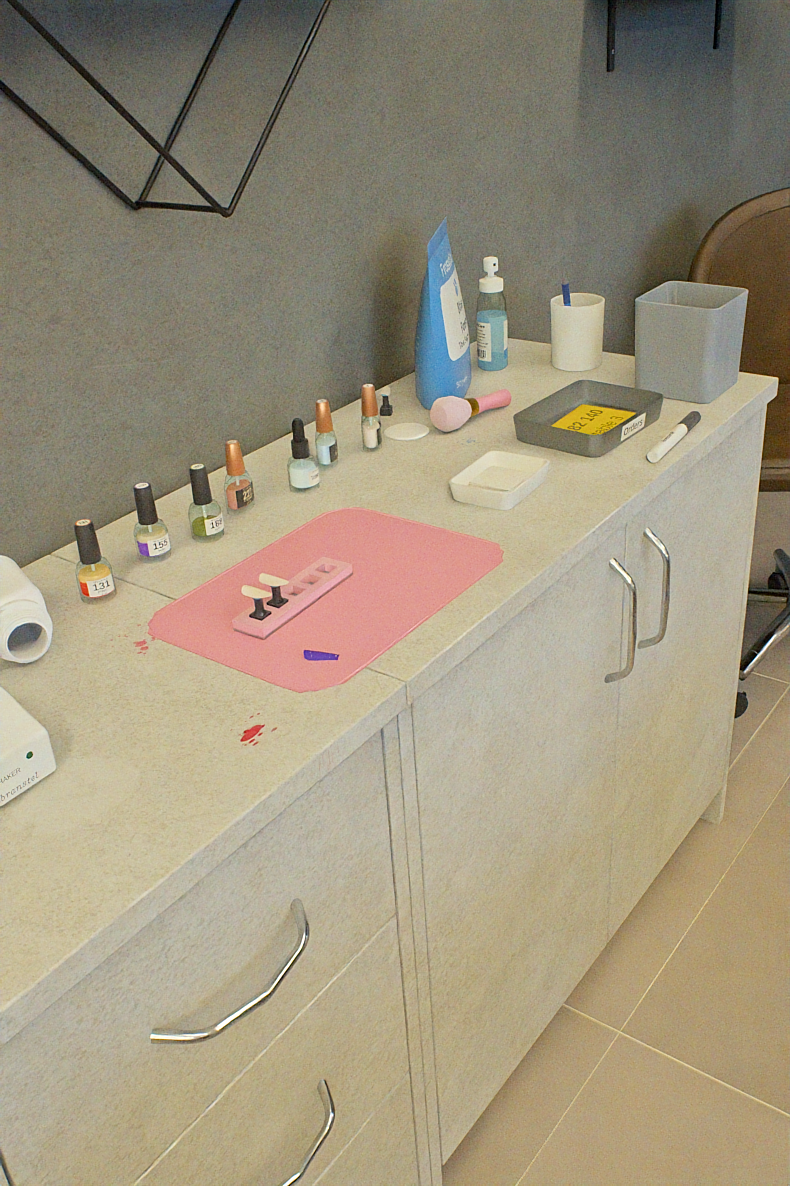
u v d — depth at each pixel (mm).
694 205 2222
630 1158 1324
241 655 940
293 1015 906
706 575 1457
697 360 1365
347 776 881
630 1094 1400
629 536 1217
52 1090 696
